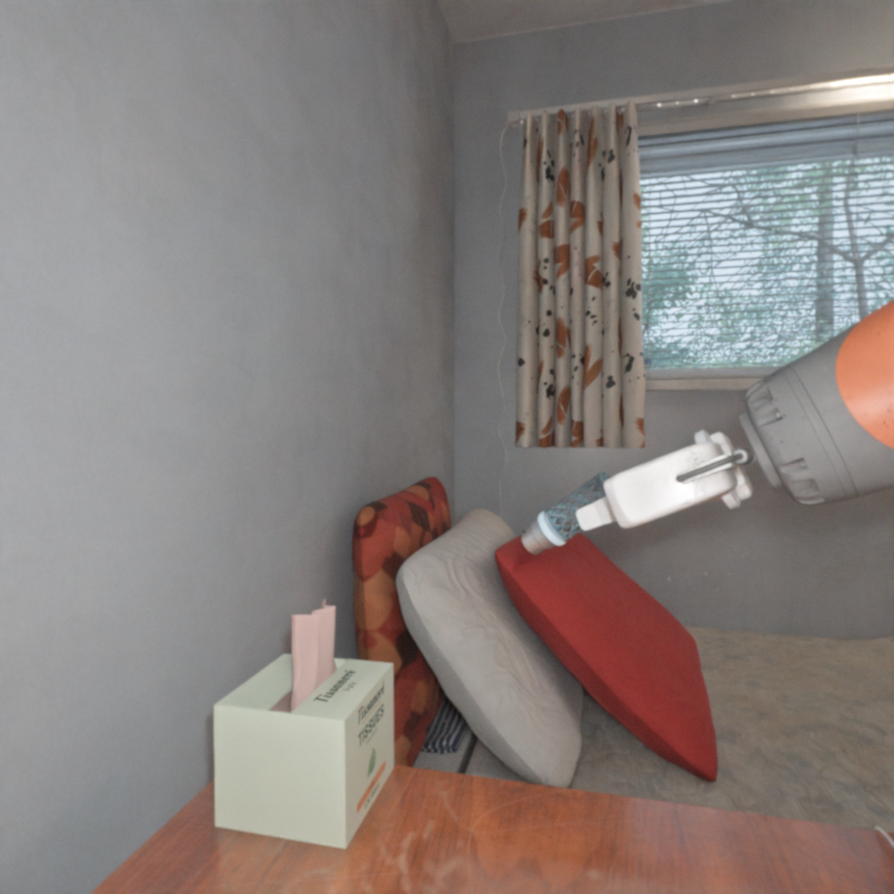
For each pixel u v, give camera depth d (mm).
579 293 1730
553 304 1779
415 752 1123
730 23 1730
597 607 1073
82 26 532
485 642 970
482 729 946
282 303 873
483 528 1304
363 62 1175
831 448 387
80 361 531
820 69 1679
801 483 408
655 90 1781
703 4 1746
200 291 692
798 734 1103
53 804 505
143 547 605
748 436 429
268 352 836
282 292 873
